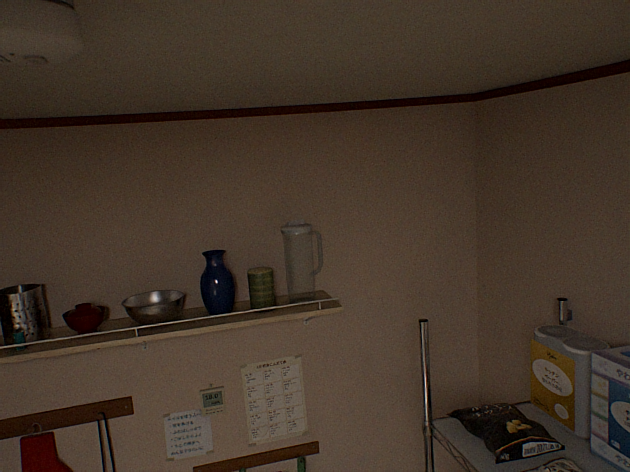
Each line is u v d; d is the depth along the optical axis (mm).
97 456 1766
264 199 1753
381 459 2028
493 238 1860
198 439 1839
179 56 724
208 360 1800
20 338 1471
